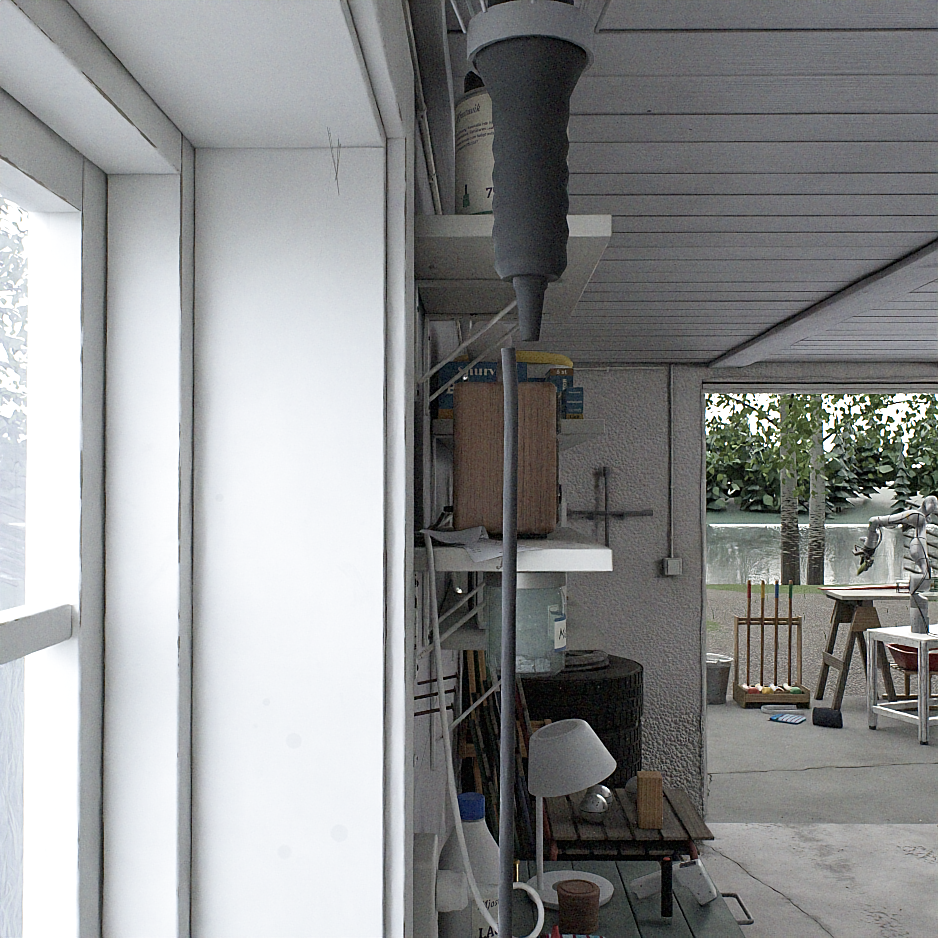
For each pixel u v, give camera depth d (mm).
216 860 779
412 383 859
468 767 3655
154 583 754
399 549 791
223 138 764
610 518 4094
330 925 778
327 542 782
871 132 1419
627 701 3541
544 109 482
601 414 4099
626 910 2130
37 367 719
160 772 752
